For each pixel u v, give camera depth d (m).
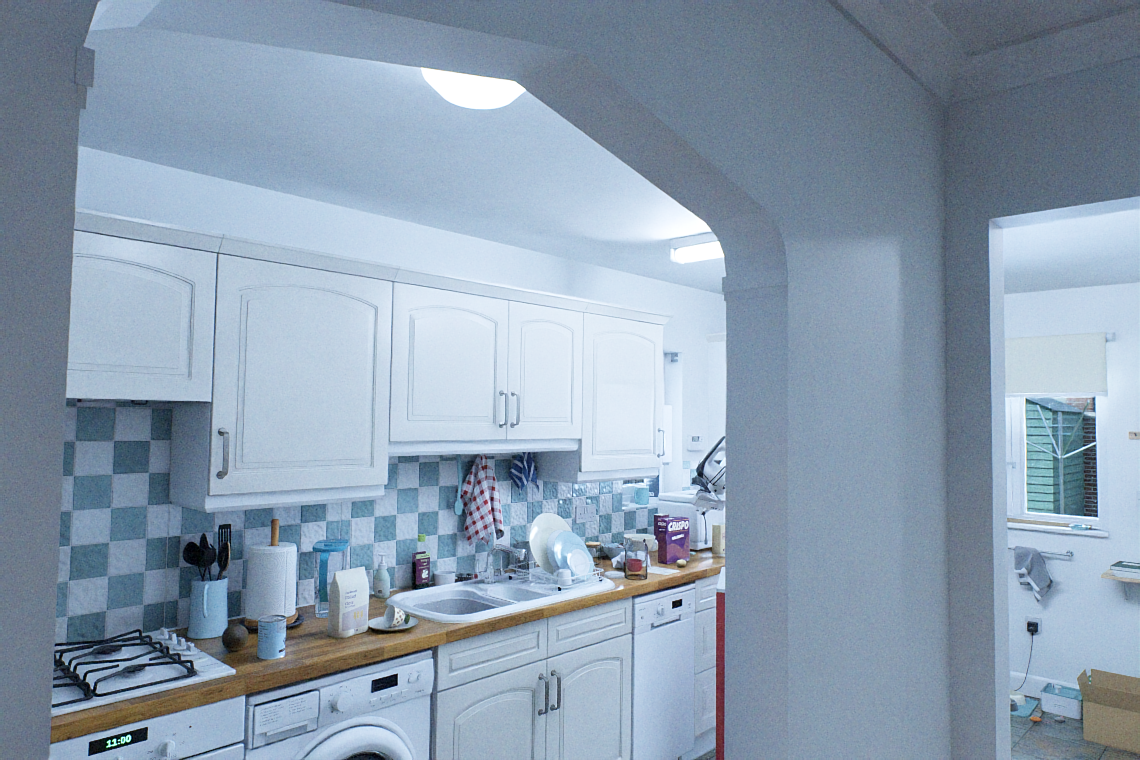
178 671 2.018
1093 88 1.541
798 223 1.210
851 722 1.306
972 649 1.647
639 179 2.538
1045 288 4.472
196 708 1.906
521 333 3.152
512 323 3.112
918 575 1.552
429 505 3.172
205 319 2.233
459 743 2.516
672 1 0.975
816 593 1.224
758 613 1.188
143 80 1.832
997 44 1.599
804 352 1.214
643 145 1.016
